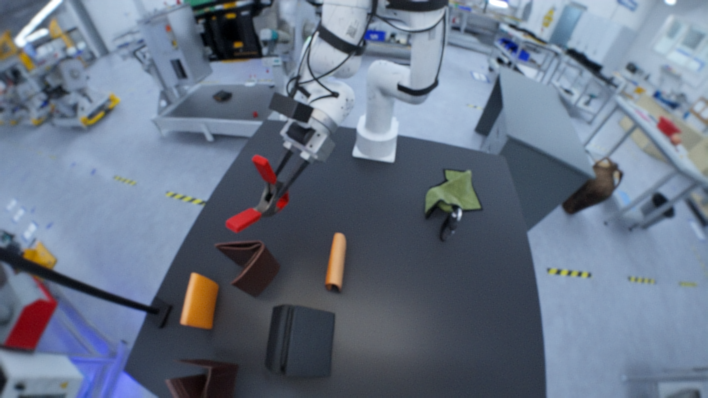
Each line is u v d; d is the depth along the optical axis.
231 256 0.416
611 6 3.346
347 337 0.384
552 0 4.082
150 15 1.082
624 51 2.494
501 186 0.620
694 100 2.173
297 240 0.508
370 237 0.517
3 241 0.586
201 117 1.831
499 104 1.818
